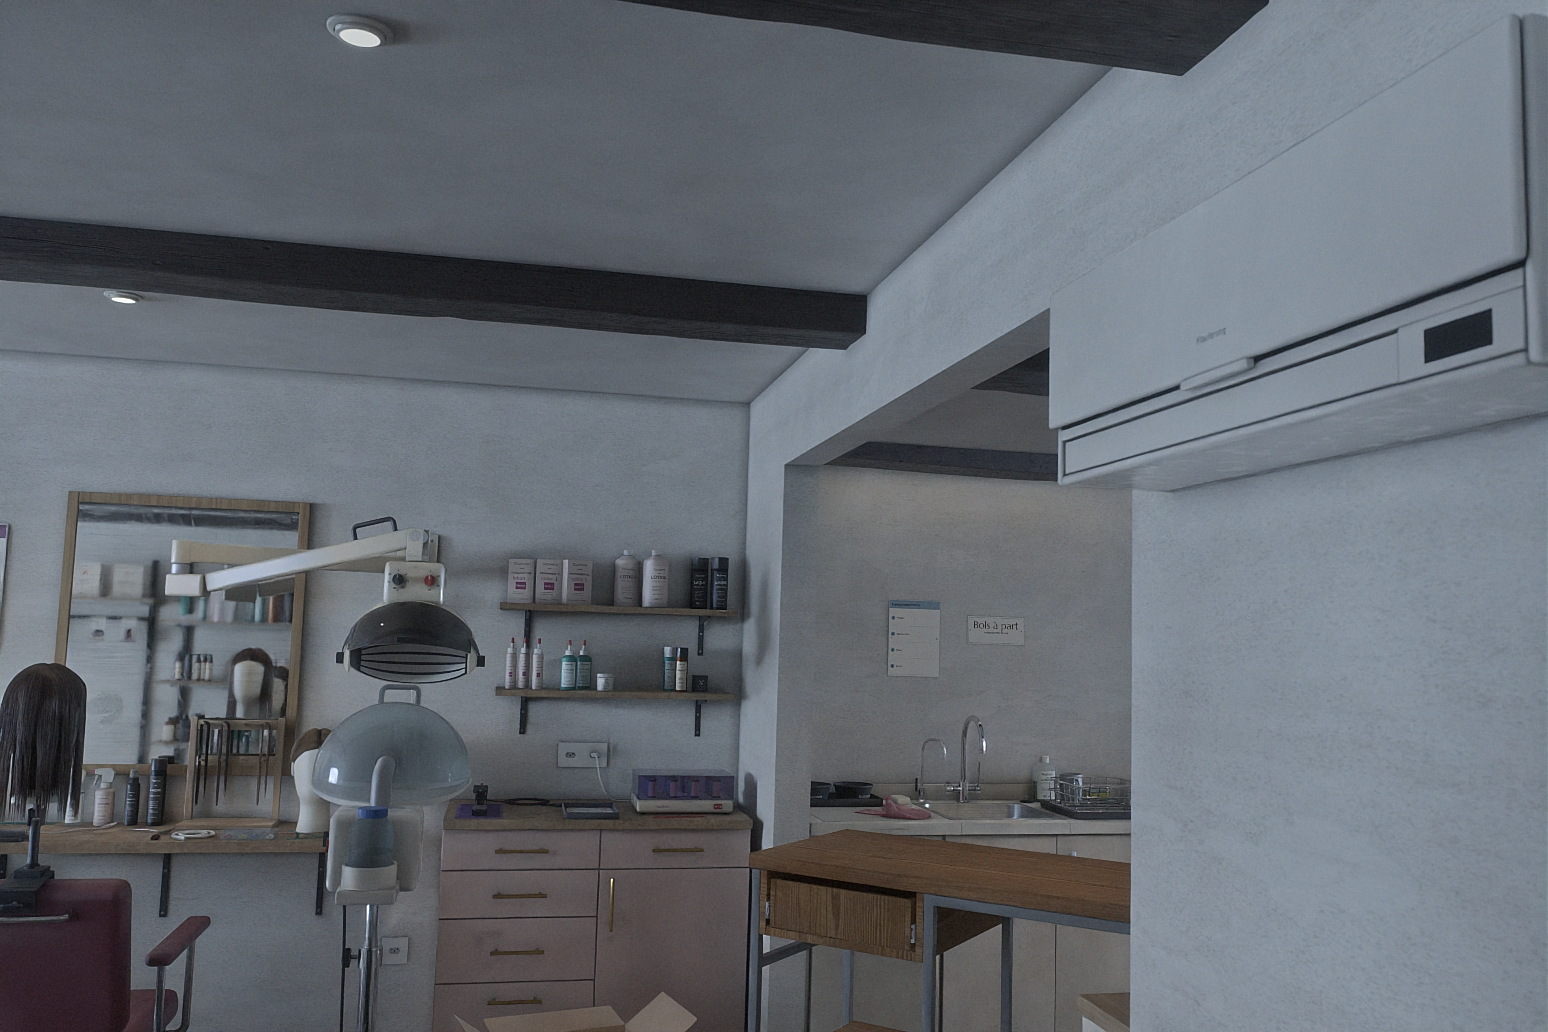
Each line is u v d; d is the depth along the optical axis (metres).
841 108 2.061
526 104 2.082
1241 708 1.475
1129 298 1.418
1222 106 1.581
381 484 4.390
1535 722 1.052
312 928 4.216
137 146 2.317
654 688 4.541
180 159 2.377
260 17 1.807
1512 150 0.875
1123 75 1.852
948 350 2.553
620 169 2.363
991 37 1.594
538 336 3.733
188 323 3.699
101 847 3.736
